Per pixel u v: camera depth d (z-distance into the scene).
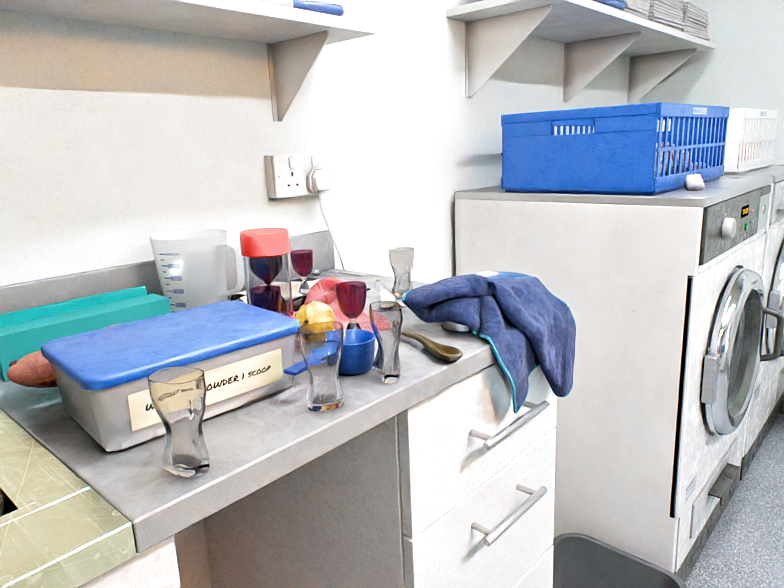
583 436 1.535
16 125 0.870
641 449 1.435
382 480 0.772
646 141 1.289
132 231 1.015
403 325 0.905
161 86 1.021
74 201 0.941
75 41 0.914
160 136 1.031
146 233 1.034
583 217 1.415
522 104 1.905
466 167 1.720
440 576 0.818
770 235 1.813
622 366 1.424
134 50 0.980
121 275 0.996
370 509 0.802
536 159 1.473
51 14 0.875
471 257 1.661
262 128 1.183
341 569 0.878
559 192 1.457
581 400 1.518
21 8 0.835
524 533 1.000
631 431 1.443
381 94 1.421
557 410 1.572
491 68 1.610
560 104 2.094
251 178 1.179
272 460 0.541
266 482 0.539
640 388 1.405
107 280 0.980
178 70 1.040
